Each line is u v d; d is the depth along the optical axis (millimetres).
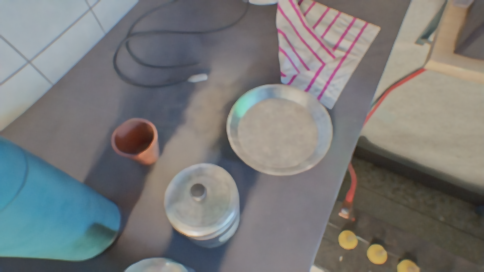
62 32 526
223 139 496
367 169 1363
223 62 576
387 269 764
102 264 408
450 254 782
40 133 504
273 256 410
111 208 402
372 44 593
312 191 453
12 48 469
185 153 484
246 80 555
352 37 601
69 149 490
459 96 872
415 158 1198
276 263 406
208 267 405
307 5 646
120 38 605
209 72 564
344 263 770
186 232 315
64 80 555
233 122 498
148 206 444
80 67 570
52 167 294
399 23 618
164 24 623
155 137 427
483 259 1194
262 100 531
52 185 278
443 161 1137
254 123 510
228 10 643
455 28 483
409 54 830
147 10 643
